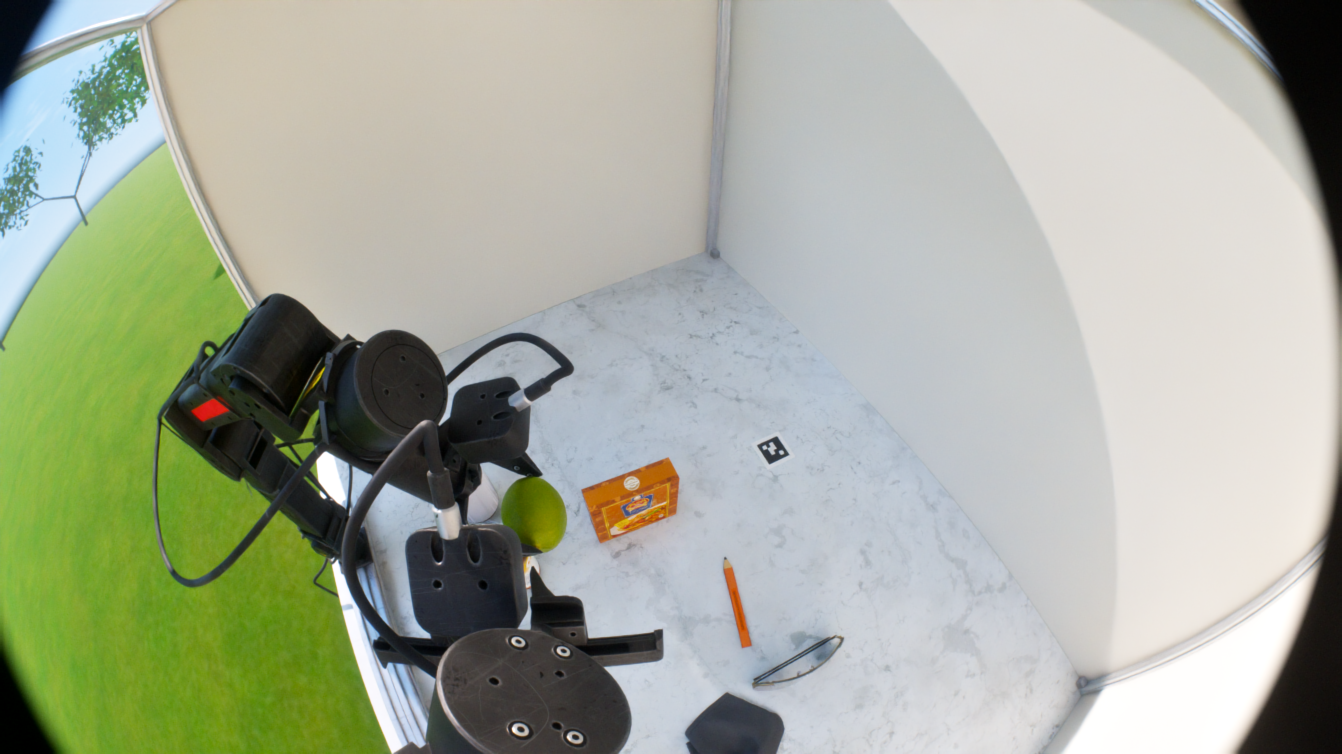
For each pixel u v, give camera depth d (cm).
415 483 29.4
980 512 66.4
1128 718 22.7
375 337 22.6
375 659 54.0
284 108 46.6
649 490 63.5
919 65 45.7
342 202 63.7
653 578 67.4
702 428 84.6
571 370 26.6
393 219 71.6
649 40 70.7
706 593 65.6
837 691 53.7
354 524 15.2
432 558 16.8
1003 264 49.0
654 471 65.1
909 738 46.4
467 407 28.6
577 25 62.9
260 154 48.7
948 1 35.4
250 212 53.6
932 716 48.0
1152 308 28.6
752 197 94.5
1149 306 29.0
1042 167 37.1
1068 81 27.5
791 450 81.1
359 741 105.6
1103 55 20.9
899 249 65.9
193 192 42.8
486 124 68.9
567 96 72.4
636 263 109.6
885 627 59.3
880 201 65.1
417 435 16.1
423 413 24.1
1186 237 20.9
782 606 63.5
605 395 89.7
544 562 69.1
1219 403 20.1
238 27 31.9
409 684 52.0
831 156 69.9
